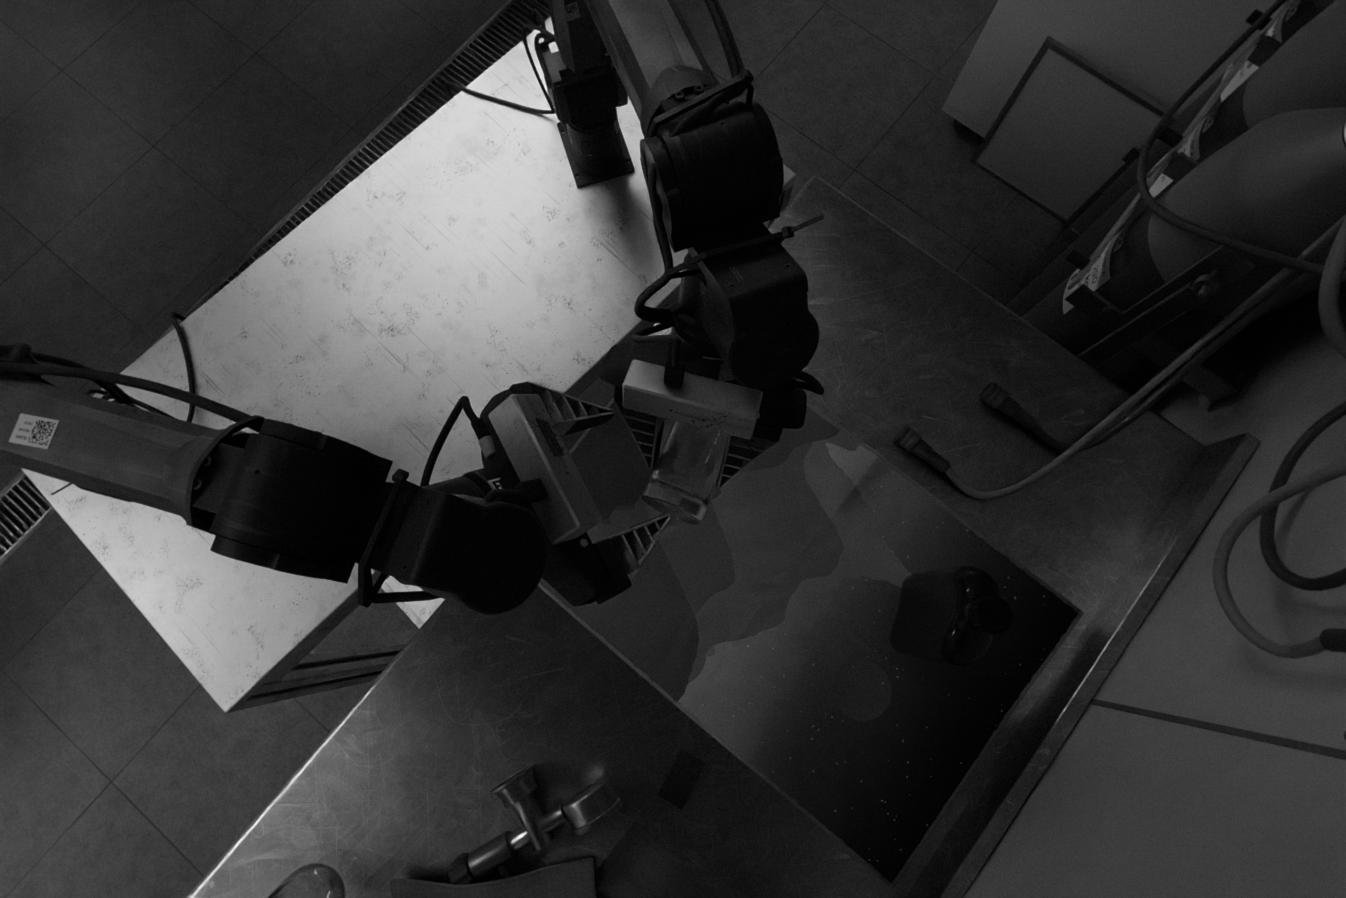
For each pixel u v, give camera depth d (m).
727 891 0.728
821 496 0.816
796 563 0.799
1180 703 0.601
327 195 1.911
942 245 1.874
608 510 0.813
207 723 1.617
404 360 0.849
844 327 0.862
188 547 0.801
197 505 0.338
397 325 0.859
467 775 0.752
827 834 0.739
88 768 1.597
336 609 0.787
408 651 0.780
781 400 0.503
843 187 1.912
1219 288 0.758
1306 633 0.535
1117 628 0.727
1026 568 0.798
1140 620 0.727
